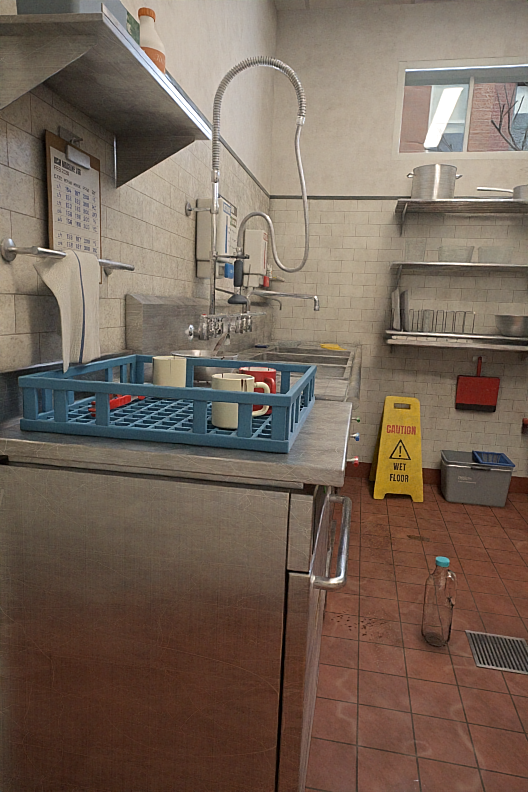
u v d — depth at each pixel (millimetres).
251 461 862
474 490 3256
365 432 3640
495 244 3322
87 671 985
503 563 2525
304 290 3561
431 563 2488
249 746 951
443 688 1675
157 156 1374
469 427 3519
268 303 3616
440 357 3481
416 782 1345
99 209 1294
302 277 3551
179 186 1867
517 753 1450
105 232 1369
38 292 1108
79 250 1217
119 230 1444
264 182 3310
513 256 3316
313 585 959
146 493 910
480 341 3416
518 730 1528
